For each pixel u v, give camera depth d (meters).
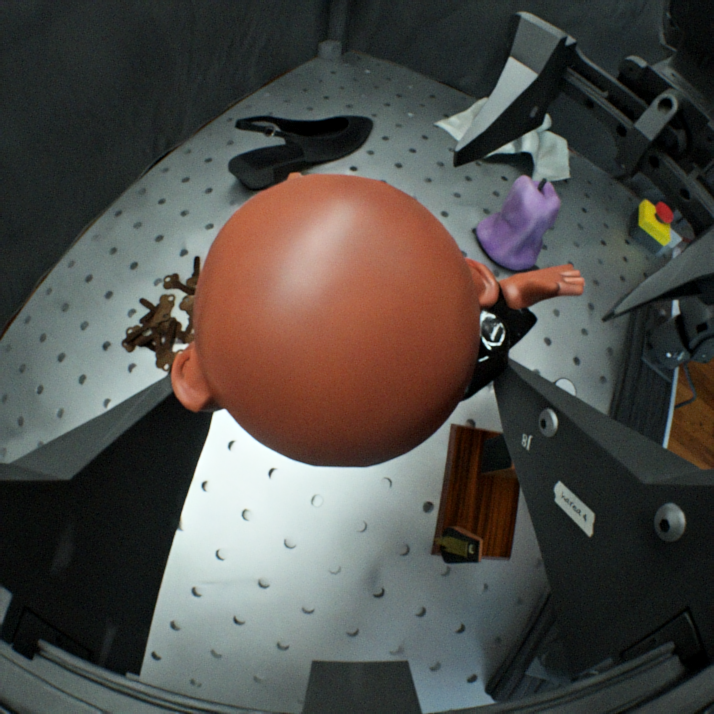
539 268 0.490
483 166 0.557
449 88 0.650
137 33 0.301
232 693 0.264
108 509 0.053
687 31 0.069
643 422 0.389
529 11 0.427
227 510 0.339
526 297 0.097
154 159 0.491
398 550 0.354
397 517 0.355
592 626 0.051
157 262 0.429
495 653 0.305
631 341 0.452
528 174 0.567
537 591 0.335
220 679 0.269
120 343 0.386
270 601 0.311
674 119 0.103
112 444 0.055
